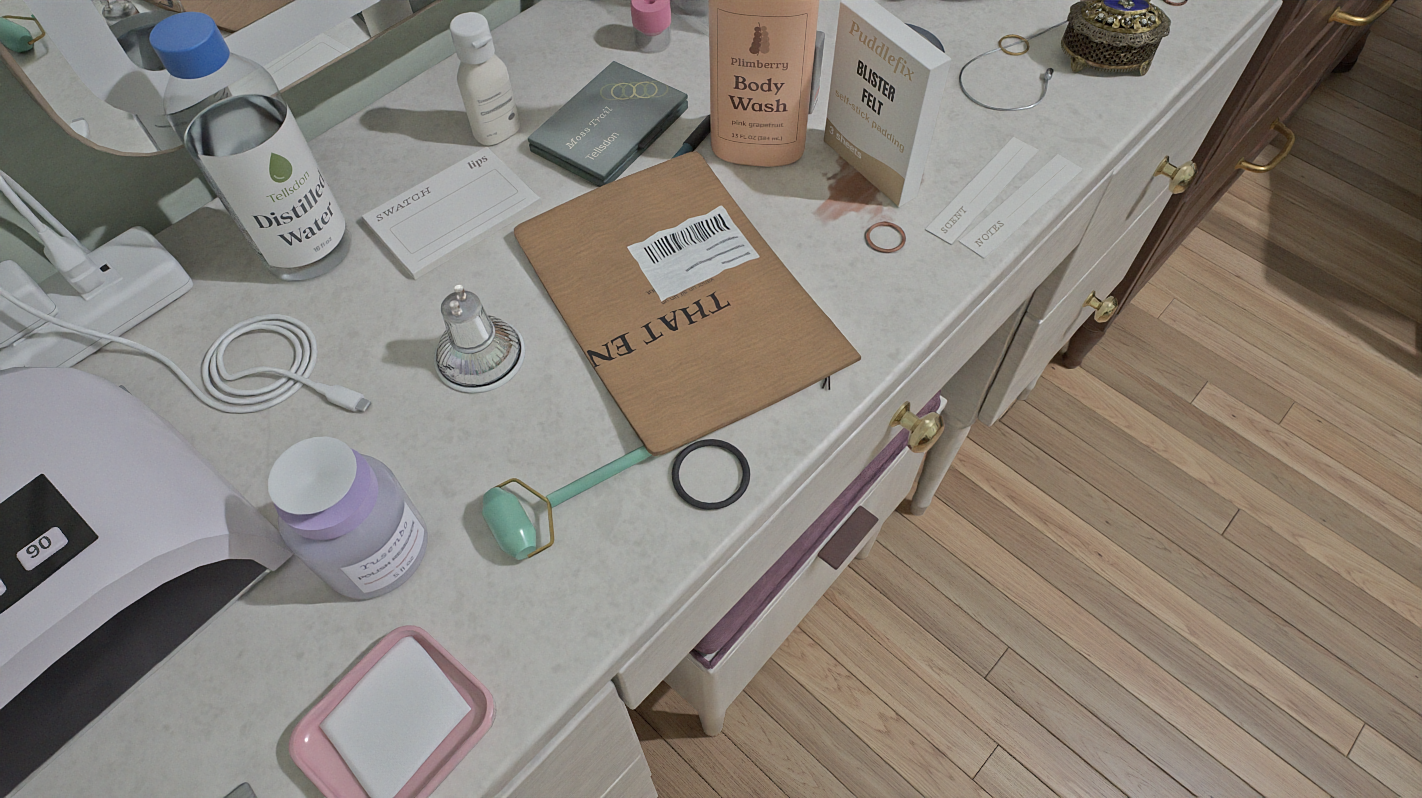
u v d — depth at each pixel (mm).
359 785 448
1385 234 1617
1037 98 710
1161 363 1476
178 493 463
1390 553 1301
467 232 633
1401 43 1892
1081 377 1464
